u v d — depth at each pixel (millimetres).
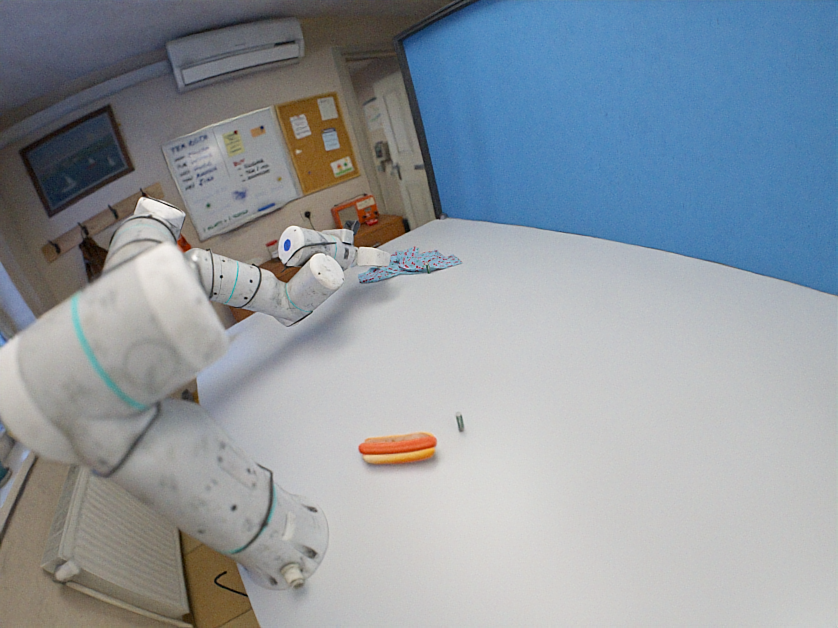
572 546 290
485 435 471
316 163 1883
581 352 565
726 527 226
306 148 1806
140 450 186
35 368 123
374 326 827
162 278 185
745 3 294
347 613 274
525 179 1087
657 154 676
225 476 251
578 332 615
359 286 1071
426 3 1650
